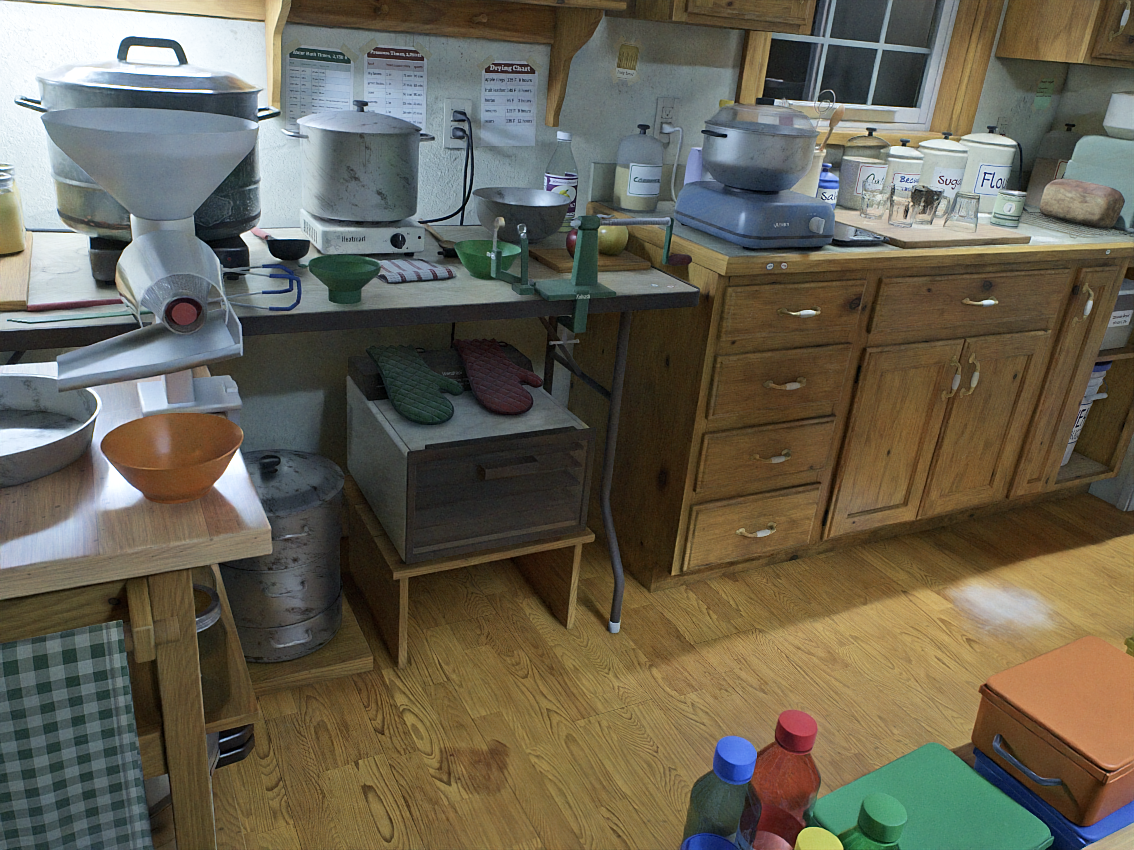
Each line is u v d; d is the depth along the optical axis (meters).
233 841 1.414
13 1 1.725
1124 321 2.844
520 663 2.068
